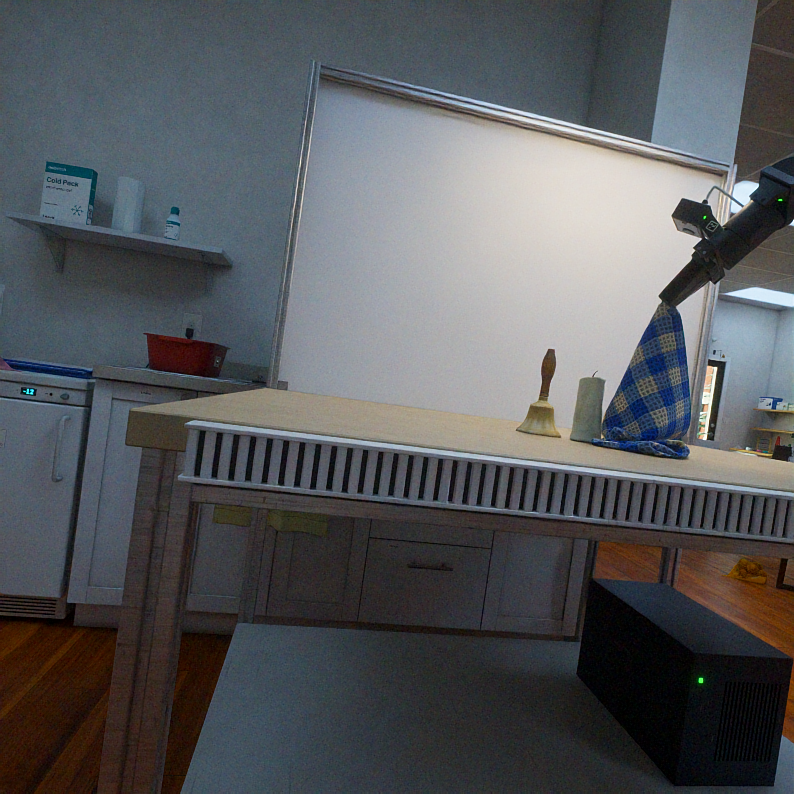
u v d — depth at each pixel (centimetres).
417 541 183.4
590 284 164.0
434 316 155.9
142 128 218.9
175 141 221.1
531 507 42.9
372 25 231.9
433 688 125.6
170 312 223.5
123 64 216.8
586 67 248.3
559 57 246.0
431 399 156.8
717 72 195.3
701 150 195.5
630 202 165.2
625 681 121.5
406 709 115.8
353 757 98.5
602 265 164.4
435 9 236.0
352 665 130.8
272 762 94.4
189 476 38.2
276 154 227.7
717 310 775.0
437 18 236.3
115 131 217.3
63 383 165.2
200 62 221.4
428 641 149.2
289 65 227.1
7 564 165.1
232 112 224.2
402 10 233.7
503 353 160.1
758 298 741.9
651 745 110.5
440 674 132.3
